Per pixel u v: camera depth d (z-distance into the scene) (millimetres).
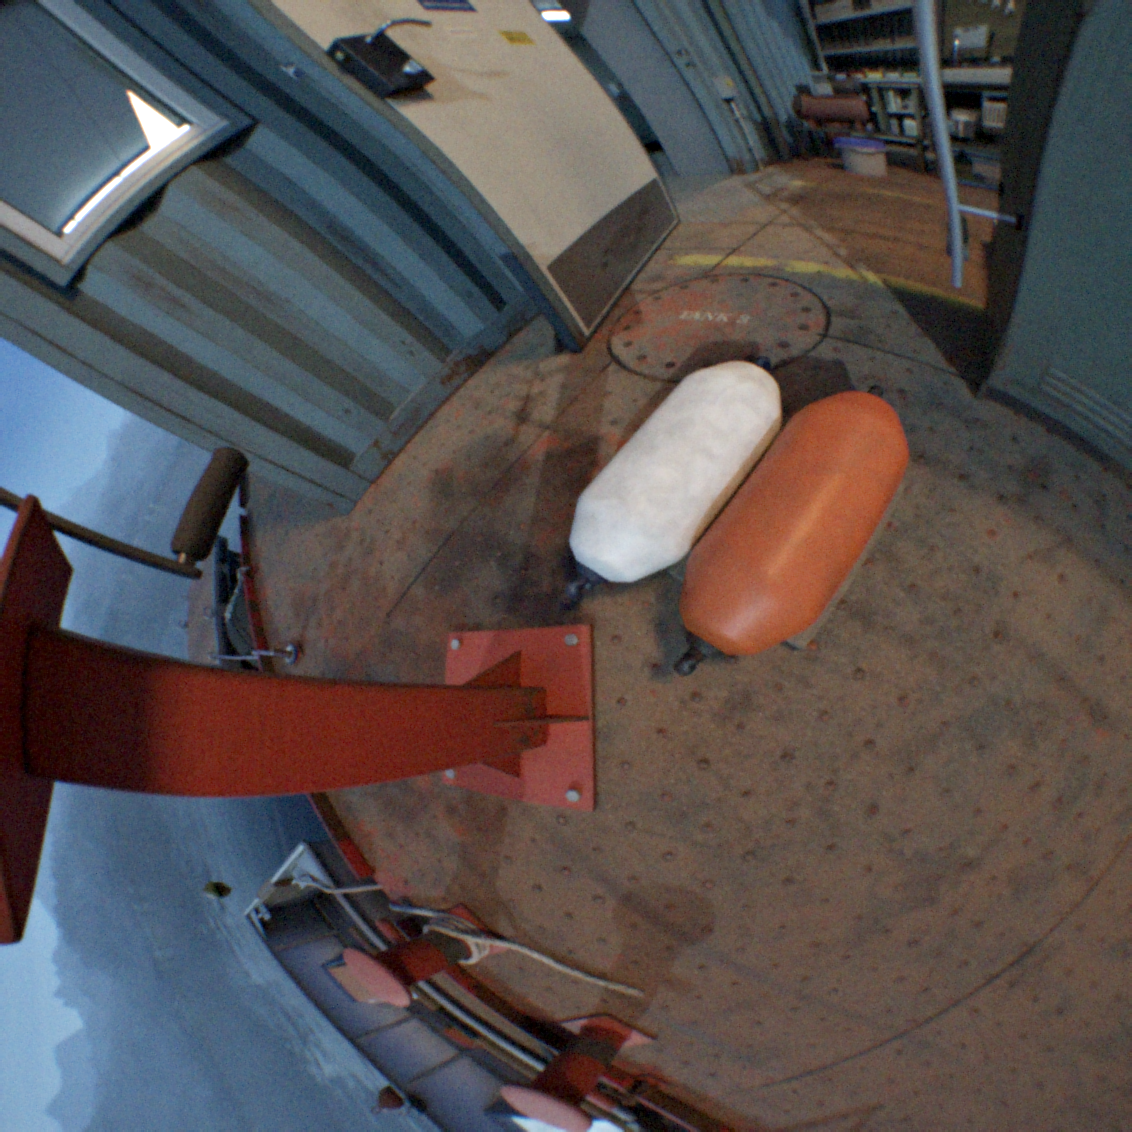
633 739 483
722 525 398
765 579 334
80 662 99
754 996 167
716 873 341
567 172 577
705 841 372
